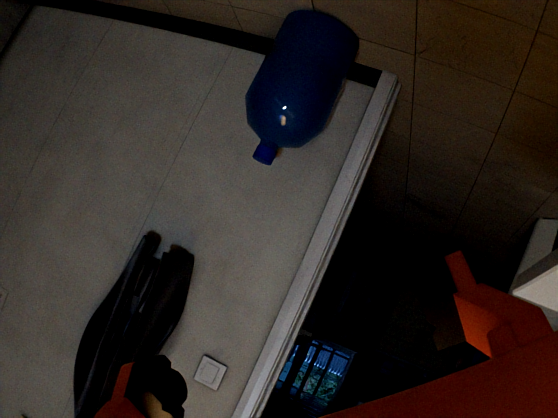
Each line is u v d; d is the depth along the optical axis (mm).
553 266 463
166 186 1814
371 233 4322
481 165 2114
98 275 1778
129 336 1602
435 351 5671
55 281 1809
